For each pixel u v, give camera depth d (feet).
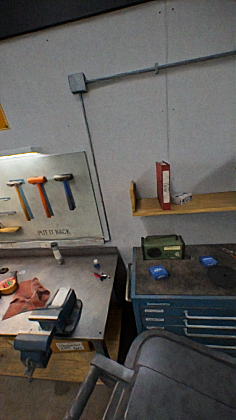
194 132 3.407
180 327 3.300
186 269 3.551
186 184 3.893
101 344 3.072
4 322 3.248
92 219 4.509
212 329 3.218
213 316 3.050
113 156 3.793
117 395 1.494
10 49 3.134
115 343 4.540
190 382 1.483
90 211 4.405
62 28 2.924
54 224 4.721
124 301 5.988
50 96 3.403
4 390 4.425
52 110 3.513
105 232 4.747
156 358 1.684
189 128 3.385
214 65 2.921
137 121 3.431
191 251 4.091
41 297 3.691
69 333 2.895
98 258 4.788
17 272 4.646
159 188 3.443
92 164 3.927
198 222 4.291
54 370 4.139
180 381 1.498
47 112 3.540
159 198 3.617
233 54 2.777
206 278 3.262
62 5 2.746
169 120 3.362
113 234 4.747
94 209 4.366
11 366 4.334
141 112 3.353
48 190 4.267
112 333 4.794
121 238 4.778
